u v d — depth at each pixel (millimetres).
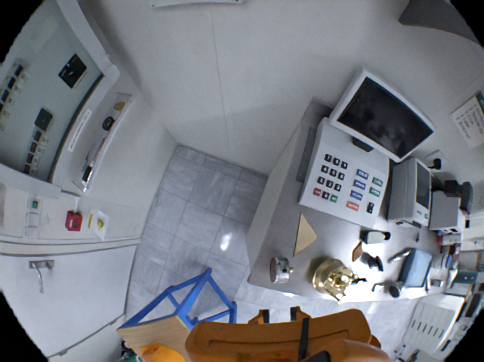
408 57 173
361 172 398
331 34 241
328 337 105
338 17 192
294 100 505
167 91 683
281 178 578
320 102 438
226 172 1395
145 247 1230
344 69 313
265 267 395
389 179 452
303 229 415
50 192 282
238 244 1271
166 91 685
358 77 241
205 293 1166
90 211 634
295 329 132
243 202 1345
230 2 213
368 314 1083
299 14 225
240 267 1229
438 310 535
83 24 156
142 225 1246
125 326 432
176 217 1302
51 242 350
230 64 443
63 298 340
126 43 390
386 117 274
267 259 400
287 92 482
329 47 276
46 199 334
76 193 520
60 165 314
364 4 132
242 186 1373
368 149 394
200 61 458
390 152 348
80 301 481
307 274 390
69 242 476
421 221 304
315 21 227
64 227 448
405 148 306
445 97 166
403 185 384
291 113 574
